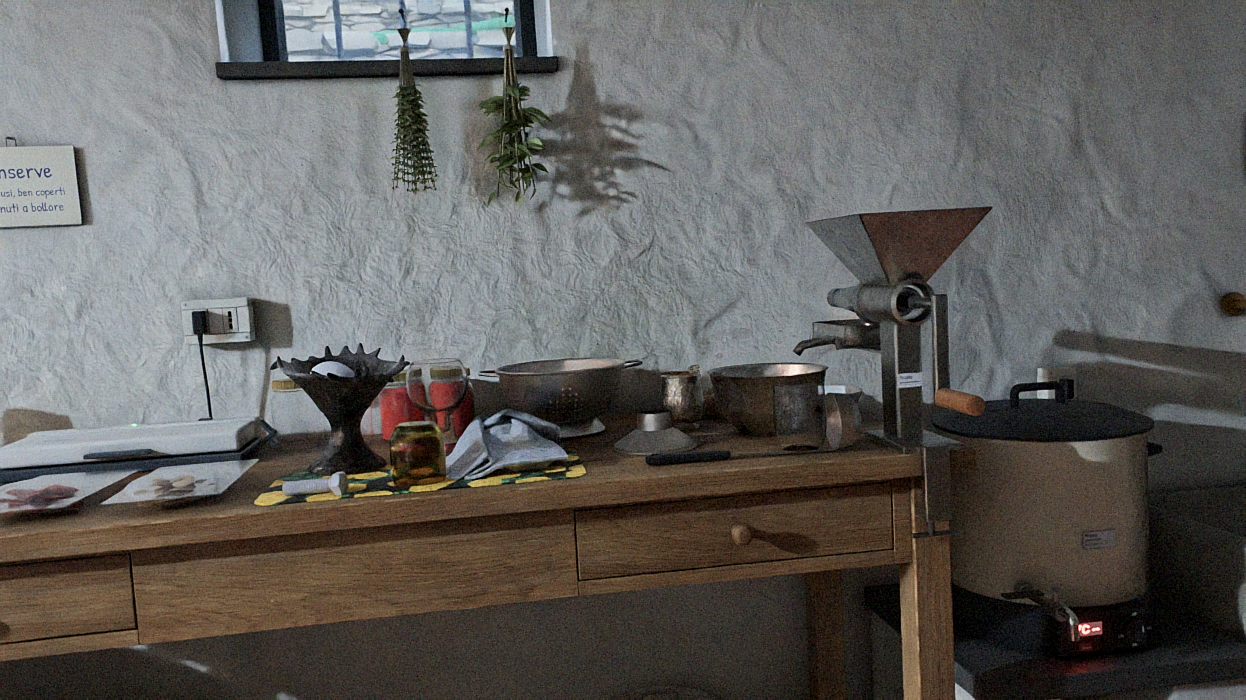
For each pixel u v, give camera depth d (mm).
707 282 1977
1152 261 2118
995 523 1717
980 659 1682
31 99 1766
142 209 1808
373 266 1876
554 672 1997
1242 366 2170
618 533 1411
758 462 1430
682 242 1962
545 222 1918
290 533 1307
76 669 1857
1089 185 2083
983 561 1743
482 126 1885
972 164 2041
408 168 1871
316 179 1847
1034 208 2069
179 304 1831
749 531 1404
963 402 1303
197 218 1823
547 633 1988
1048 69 2049
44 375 1807
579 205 1925
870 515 1467
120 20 1776
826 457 1439
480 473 1414
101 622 1315
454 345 1911
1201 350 2152
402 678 1951
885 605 1966
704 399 1861
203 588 1331
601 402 1714
